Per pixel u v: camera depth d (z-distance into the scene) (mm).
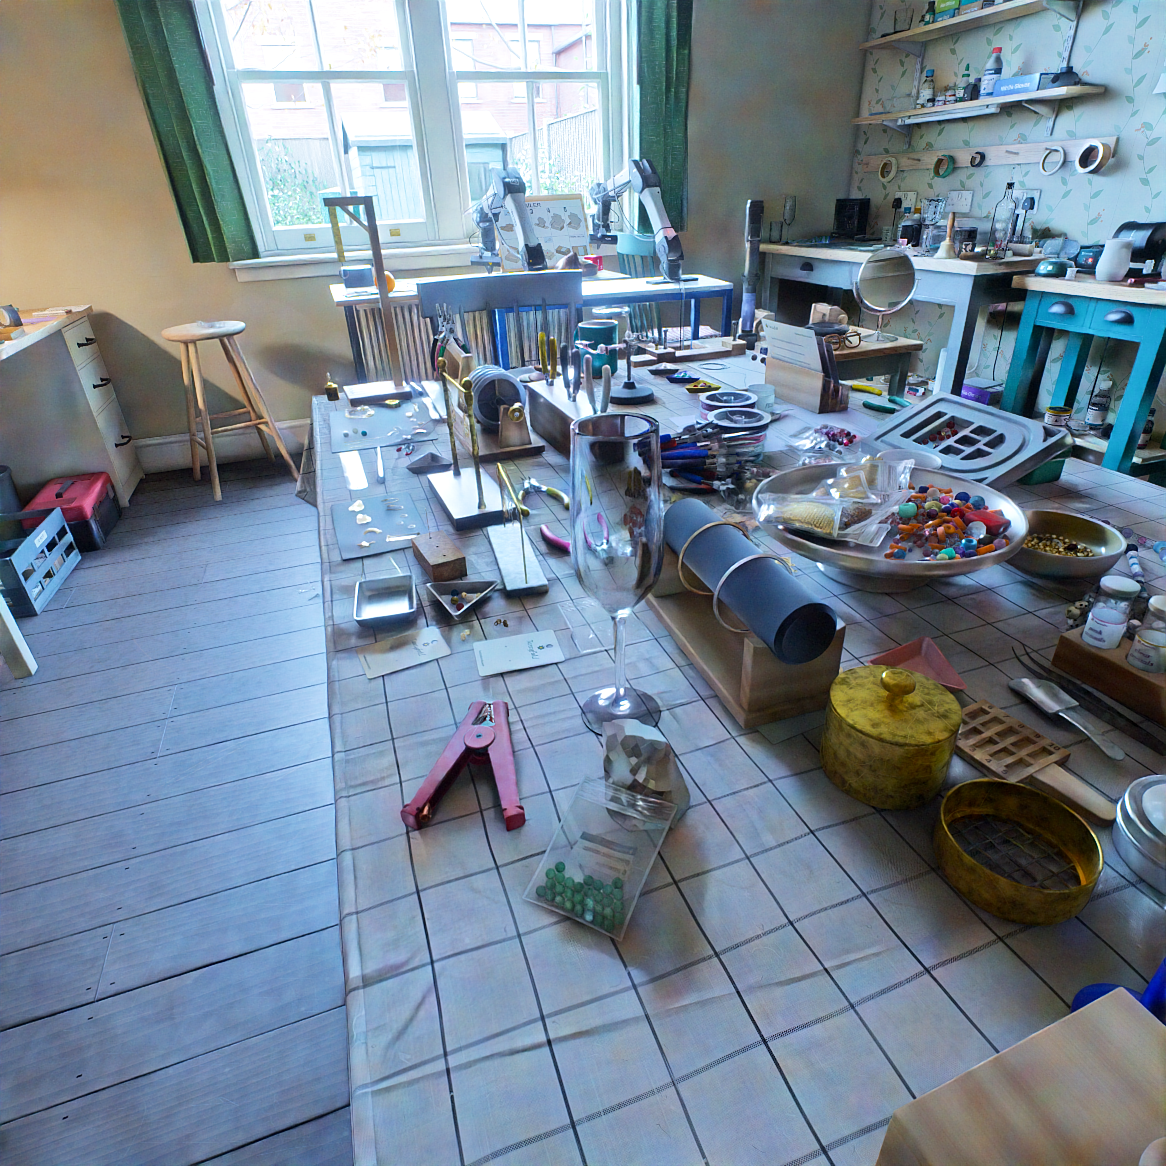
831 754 444
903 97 3442
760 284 3968
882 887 384
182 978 1147
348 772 478
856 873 393
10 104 2644
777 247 3631
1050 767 446
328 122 3075
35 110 2674
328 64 2980
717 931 366
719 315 3968
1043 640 580
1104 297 2309
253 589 2295
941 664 543
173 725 1708
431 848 419
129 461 3108
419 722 520
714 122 3506
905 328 3716
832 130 3720
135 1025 1084
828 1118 291
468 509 821
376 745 500
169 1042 1060
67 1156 937
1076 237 2797
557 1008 334
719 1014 329
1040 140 2856
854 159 3820
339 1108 975
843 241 3657
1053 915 353
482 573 720
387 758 488
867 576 660
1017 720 485
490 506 826
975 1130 211
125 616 2175
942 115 3053
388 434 1140
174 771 1568
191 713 1746
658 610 622
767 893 384
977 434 899
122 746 1649
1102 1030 234
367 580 687
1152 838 370
